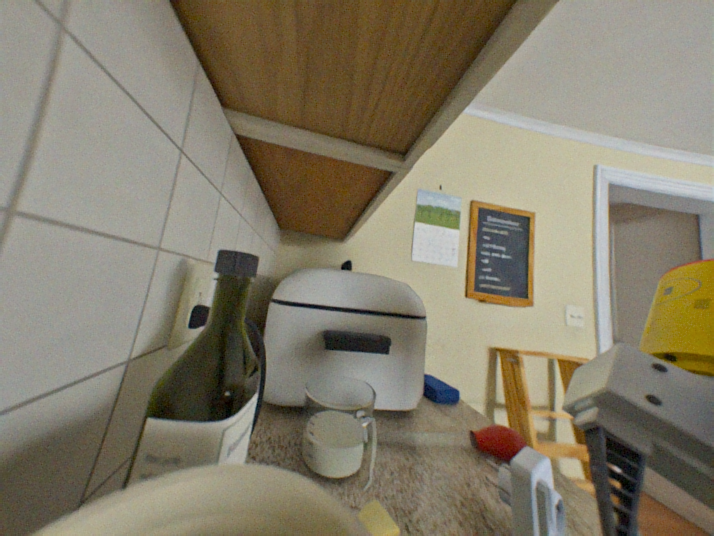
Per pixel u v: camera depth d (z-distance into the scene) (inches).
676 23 36.93
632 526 5.89
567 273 51.89
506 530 11.24
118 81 6.74
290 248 40.64
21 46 4.93
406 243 45.19
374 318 19.02
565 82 44.80
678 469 6.69
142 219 8.08
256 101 12.42
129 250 7.73
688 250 69.94
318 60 9.84
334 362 17.96
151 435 5.92
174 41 8.71
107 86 6.46
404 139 13.77
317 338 17.91
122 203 7.24
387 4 7.86
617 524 5.93
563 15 35.90
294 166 18.35
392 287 20.88
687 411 6.43
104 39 6.34
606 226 54.76
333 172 18.49
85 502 8.16
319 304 18.38
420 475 13.46
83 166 6.06
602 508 6.23
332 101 11.73
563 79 44.30
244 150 17.09
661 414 6.41
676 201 63.01
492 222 49.26
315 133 14.15
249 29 9.13
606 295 52.58
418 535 10.27
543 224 52.15
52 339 6.01
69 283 6.13
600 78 43.94
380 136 13.76
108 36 6.43
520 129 53.74
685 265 10.28
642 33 37.87
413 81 10.21
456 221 47.65
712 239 66.57
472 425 19.83
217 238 14.20
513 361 42.09
